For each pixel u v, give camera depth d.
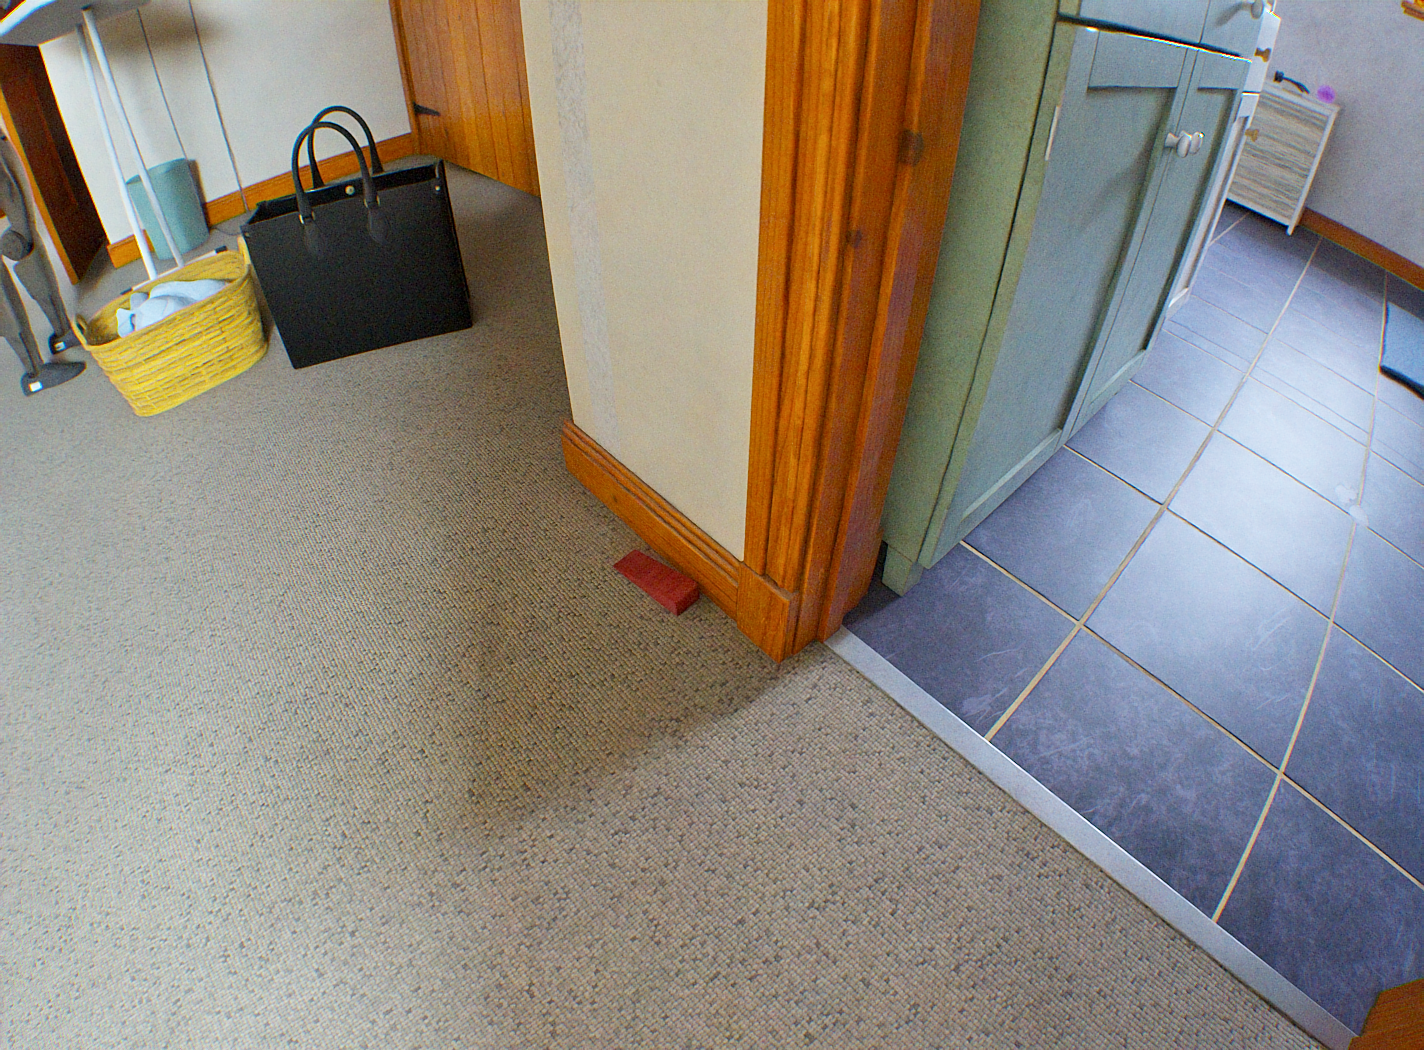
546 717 0.746
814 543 0.667
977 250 0.551
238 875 0.579
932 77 0.381
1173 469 1.068
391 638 0.814
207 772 0.660
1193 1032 0.470
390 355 1.295
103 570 0.873
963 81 0.421
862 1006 0.528
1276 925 0.531
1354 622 0.818
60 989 0.442
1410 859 0.548
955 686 0.777
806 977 0.550
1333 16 1.751
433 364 1.265
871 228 0.449
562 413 1.146
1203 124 0.738
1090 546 0.937
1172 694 0.756
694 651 0.813
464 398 1.181
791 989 0.542
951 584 0.888
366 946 0.547
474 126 1.998
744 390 0.628
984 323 0.584
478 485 1.018
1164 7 0.457
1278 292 1.712
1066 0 0.374
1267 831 0.611
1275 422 1.190
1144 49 0.474
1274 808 0.630
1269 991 0.480
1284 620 0.828
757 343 0.548
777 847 0.644
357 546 0.925
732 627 0.839
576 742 0.725
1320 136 1.905
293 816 0.636
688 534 0.837
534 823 0.656
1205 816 0.635
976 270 0.562
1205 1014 0.480
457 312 1.327
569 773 0.698
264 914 0.554
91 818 0.592
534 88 0.634
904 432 0.731
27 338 1.196
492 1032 0.502
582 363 0.861
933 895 0.602
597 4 0.499
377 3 1.988
